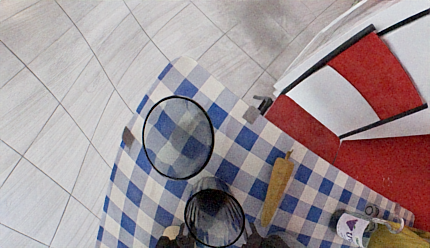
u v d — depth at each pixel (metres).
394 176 0.794
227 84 0.836
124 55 0.356
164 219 0.135
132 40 0.386
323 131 0.708
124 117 0.385
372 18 0.422
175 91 0.178
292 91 0.885
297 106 0.640
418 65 0.489
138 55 0.440
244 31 0.915
